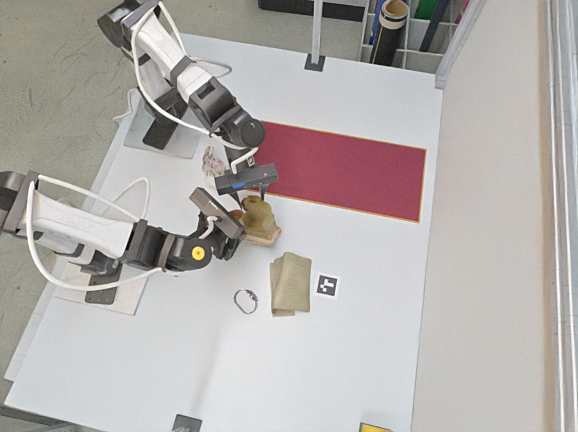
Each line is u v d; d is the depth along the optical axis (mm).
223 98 769
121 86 2288
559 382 367
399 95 1203
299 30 2441
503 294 569
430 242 1008
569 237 399
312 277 991
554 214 430
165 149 1122
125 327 949
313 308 962
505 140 672
